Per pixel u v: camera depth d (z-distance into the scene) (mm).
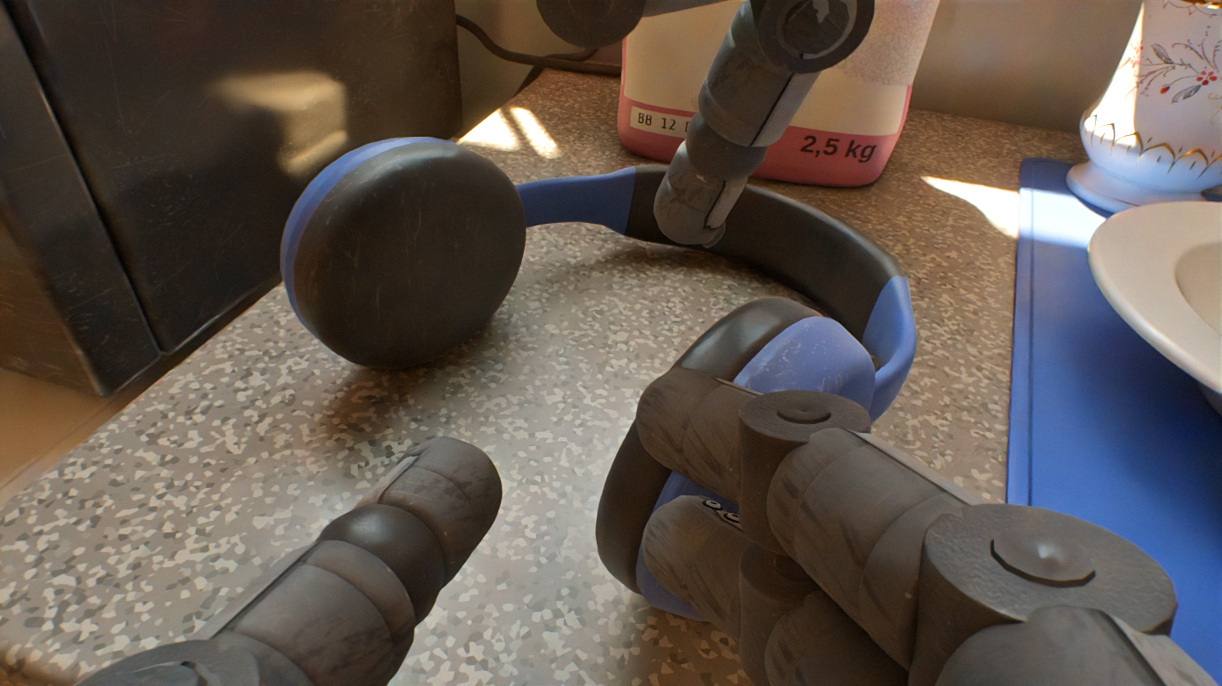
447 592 170
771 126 138
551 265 291
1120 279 228
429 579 90
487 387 229
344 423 212
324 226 183
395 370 233
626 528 133
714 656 161
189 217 292
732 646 163
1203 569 186
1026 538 58
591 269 290
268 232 341
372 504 96
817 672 80
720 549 101
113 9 241
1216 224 270
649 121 364
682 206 158
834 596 71
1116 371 253
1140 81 331
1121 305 217
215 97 291
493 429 214
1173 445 224
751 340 136
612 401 227
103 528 178
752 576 93
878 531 66
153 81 262
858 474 72
